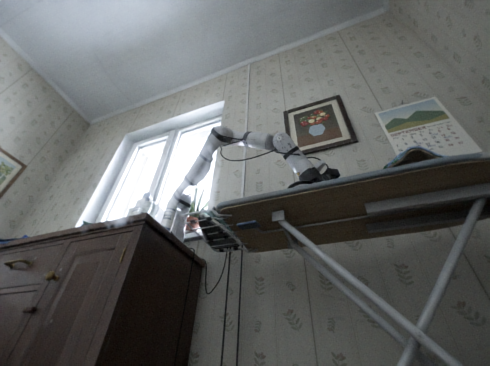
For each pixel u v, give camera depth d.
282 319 0.935
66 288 0.838
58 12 2.255
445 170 0.637
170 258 0.988
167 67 2.577
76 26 2.333
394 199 0.728
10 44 2.460
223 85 2.396
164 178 2.018
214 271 1.171
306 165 0.928
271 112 1.808
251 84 2.193
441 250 0.881
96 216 2.027
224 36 2.328
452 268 0.592
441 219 0.761
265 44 2.360
